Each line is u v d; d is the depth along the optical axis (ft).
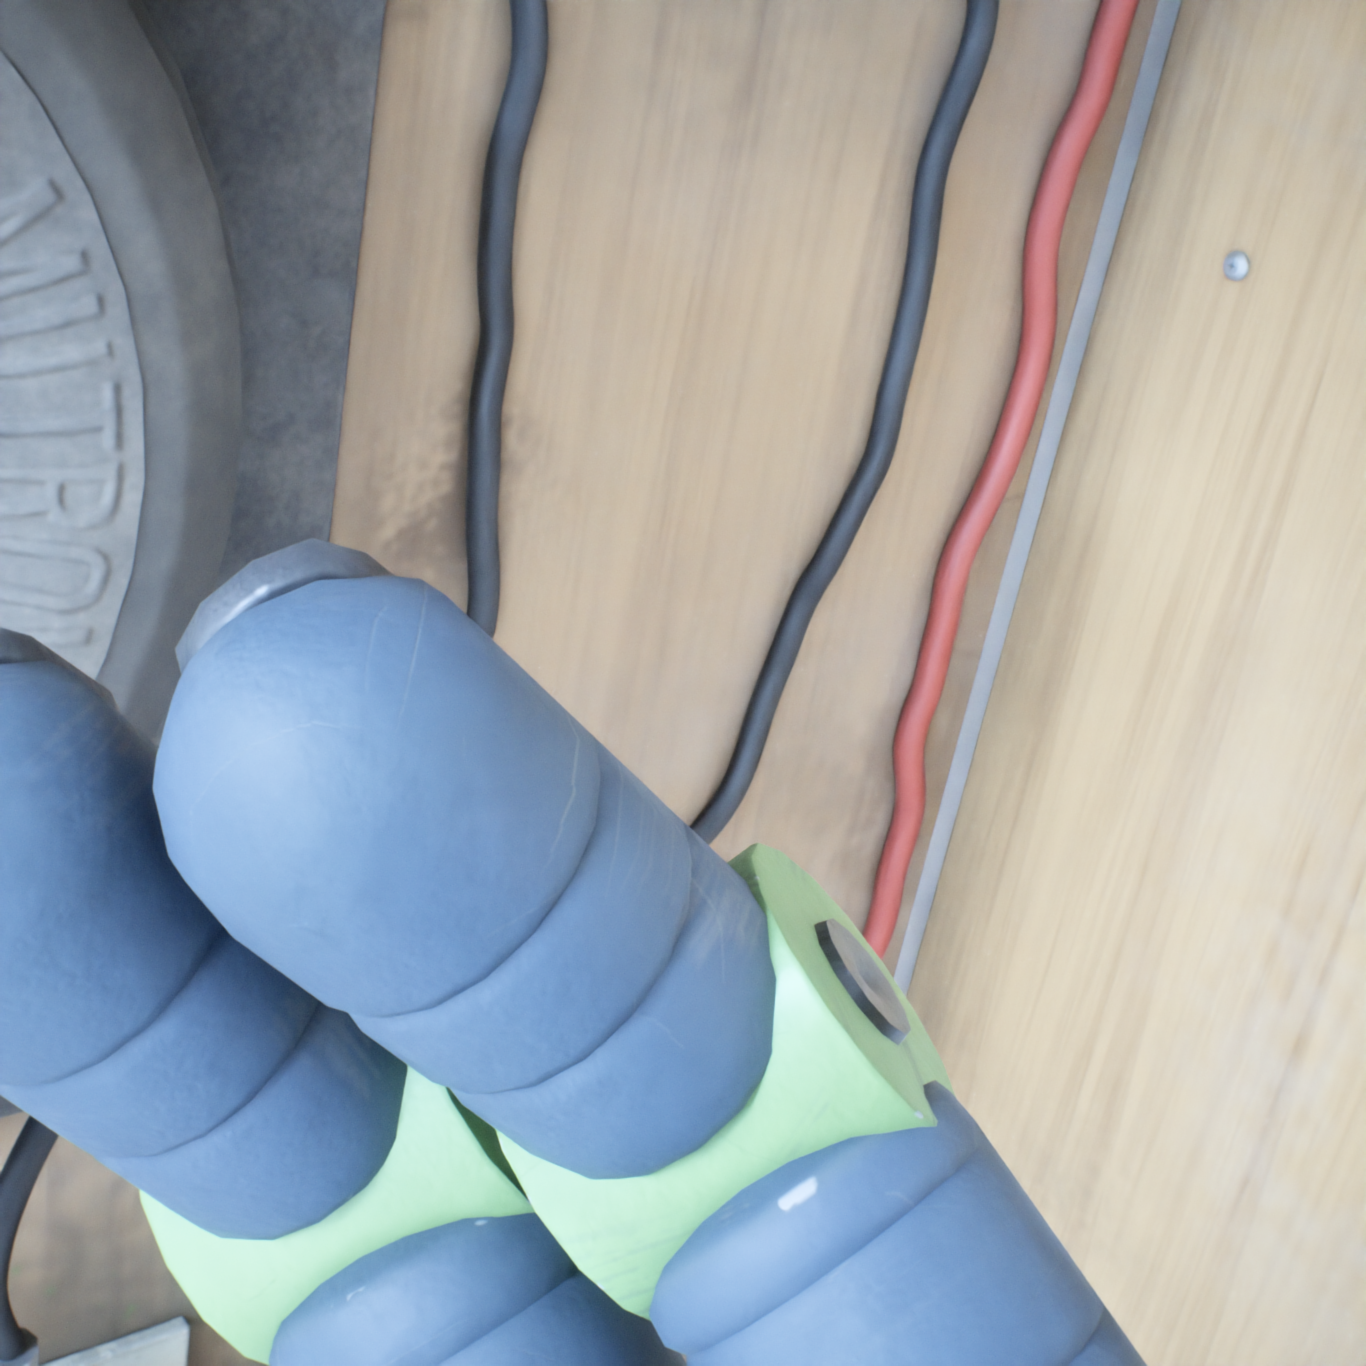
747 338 1.799
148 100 1.022
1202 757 2.041
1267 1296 2.067
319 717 0.199
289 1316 0.266
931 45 1.771
